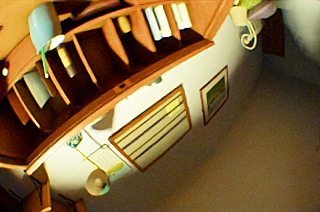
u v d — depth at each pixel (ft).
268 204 1.947
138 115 2.026
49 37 0.374
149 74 1.000
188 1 1.156
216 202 3.185
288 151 3.108
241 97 5.663
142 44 1.176
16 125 0.496
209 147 4.598
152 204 3.459
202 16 1.214
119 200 2.333
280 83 6.690
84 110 0.766
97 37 1.184
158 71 1.026
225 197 3.209
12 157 0.260
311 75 4.424
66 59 0.724
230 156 4.625
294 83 5.860
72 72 0.788
